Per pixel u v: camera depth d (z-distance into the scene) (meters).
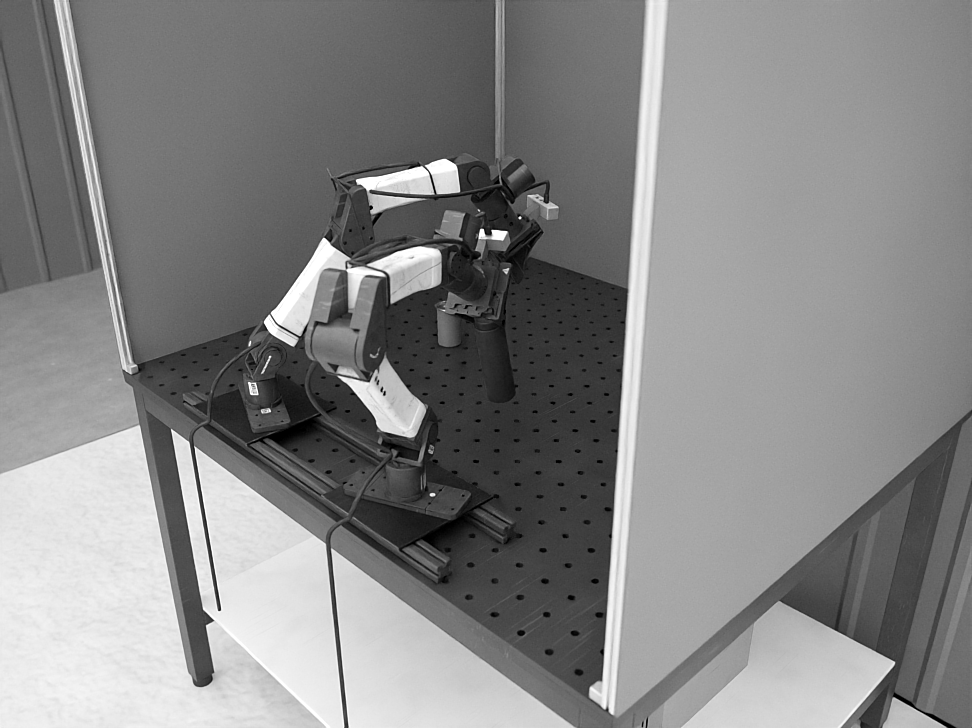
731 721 1.955
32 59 4.555
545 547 1.443
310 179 2.191
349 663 2.111
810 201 1.069
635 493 0.994
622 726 1.192
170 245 1.993
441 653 2.140
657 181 0.848
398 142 2.340
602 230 2.420
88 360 4.083
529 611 1.311
